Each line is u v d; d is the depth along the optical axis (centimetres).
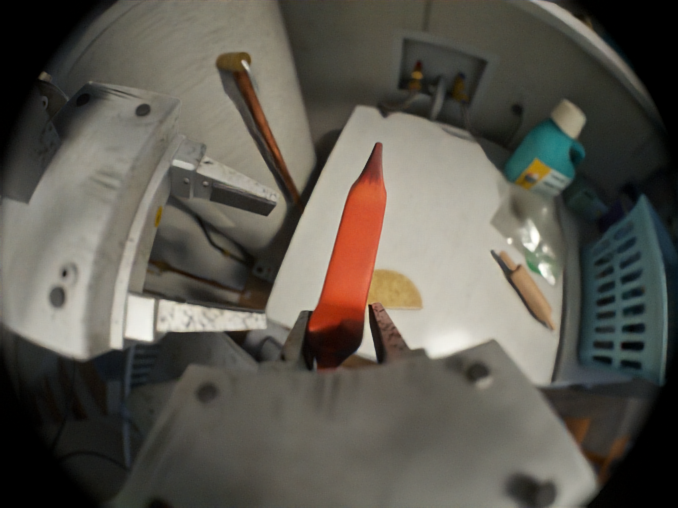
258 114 27.9
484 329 31.9
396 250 38.5
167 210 66.7
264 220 60.1
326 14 31.8
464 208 40.1
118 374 83.2
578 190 31.6
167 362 48.4
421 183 42.8
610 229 20.9
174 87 17.6
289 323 35.8
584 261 30.2
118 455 39.5
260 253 83.7
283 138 42.2
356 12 29.9
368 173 10.8
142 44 8.7
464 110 37.8
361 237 10.7
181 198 42.7
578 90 18.3
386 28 33.0
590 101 17.5
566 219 36.6
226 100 25.4
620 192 28.2
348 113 68.5
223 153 33.8
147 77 13.4
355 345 7.6
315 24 35.5
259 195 8.6
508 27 17.7
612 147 20.9
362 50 42.0
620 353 11.6
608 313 23.1
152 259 59.6
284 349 7.7
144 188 5.0
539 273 33.3
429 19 26.1
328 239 40.3
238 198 8.4
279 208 59.3
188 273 81.1
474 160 44.3
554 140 23.4
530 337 29.7
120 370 85.8
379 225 10.9
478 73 37.8
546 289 32.2
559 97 25.0
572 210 37.2
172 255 75.3
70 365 64.1
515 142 49.1
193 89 19.9
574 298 29.9
